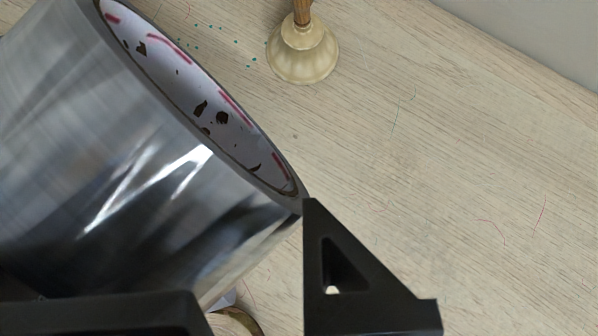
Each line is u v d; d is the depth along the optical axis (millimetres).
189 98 205
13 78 112
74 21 109
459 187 473
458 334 445
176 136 107
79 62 107
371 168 476
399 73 497
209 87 205
